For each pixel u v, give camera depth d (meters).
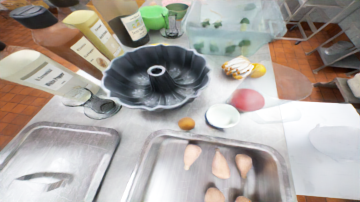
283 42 1.797
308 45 1.751
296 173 0.362
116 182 0.222
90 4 1.632
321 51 1.465
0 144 1.086
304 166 0.371
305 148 0.398
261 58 0.390
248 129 0.269
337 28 1.761
